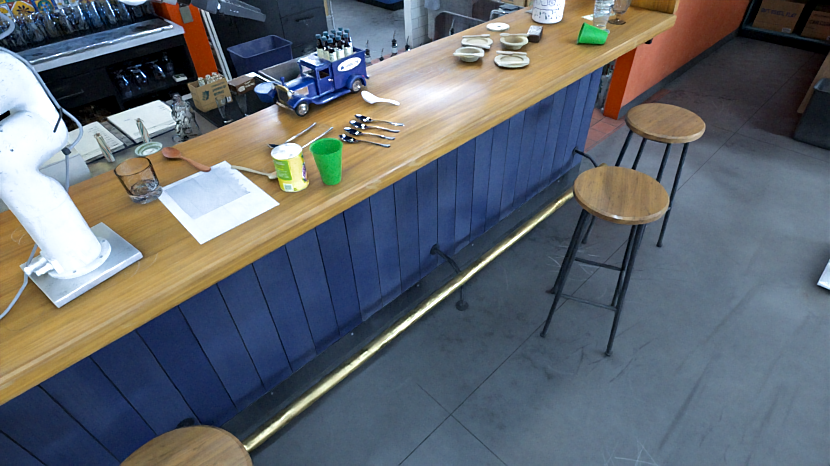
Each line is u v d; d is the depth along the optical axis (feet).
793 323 7.008
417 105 5.132
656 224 8.818
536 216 7.933
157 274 3.279
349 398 6.329
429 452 5.747
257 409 6.005
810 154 10.445
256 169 4.262
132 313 3.067
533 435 5.863
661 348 6.759
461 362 6.696
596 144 11.056
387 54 15.890
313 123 4.820
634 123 6.727
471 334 7.058
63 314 3.029
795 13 14.849
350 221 5.591
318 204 3.835
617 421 5.962
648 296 7.501
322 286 5.785
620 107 11.693
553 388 6.340
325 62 5.009
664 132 6.508
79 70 8.436
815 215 8.863
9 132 2.688
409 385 6.447
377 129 4.752
